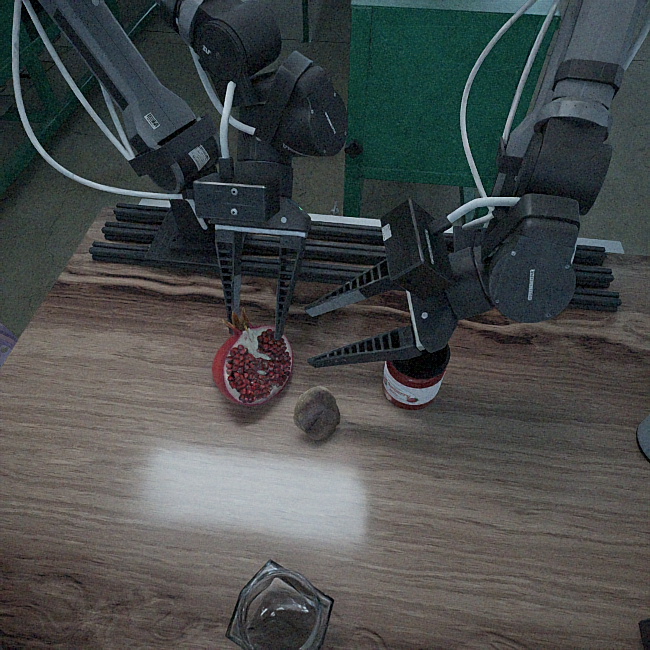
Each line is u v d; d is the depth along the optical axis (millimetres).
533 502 499
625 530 483
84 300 661
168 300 662
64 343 617
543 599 445
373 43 1183
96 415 556
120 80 548
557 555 468
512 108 575
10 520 485
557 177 374
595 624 434
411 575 457
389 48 1187
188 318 643
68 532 479
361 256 692
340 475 515
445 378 589
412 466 522
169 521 485
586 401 571
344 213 1595
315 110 434
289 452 530
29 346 614
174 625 431
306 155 468
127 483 509
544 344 621
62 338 622
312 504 496
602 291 649
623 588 451
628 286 683
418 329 433
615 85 374
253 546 472
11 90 2163
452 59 1189
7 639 424
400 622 434
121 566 460
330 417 529
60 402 566
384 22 1144
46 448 532
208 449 532
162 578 454
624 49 374
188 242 686
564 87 382
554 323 642
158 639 425
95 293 669
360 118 1335
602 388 582
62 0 513
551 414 560
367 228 724
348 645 423
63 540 474
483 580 455
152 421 552
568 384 585
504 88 1227
